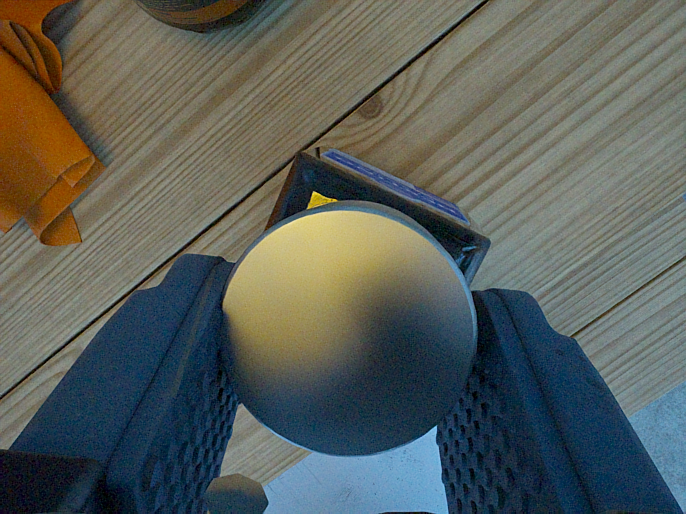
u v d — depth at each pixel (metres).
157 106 0.245
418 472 0.400
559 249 0.241
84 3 0.240
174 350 0.059
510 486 0.059
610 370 0.543
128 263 0.259
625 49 0.225
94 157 0.236
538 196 0.238
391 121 0.238
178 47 0.240
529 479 0.053
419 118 0.237
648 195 0.234
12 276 0.264
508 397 0.063
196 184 0.249
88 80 0.245
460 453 0.081
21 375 0.274
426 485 0.401
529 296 0.080
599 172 0.234
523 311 0.075
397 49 0.232
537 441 0.054
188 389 0.059
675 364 0.537
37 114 0.228
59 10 0.241
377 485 0.404
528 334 0.069
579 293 0.532
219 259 0.081
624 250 0.522
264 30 0.236
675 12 0.222
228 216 0.251
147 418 0.050
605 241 0.239
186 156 0.248
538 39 0.227
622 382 0.544
